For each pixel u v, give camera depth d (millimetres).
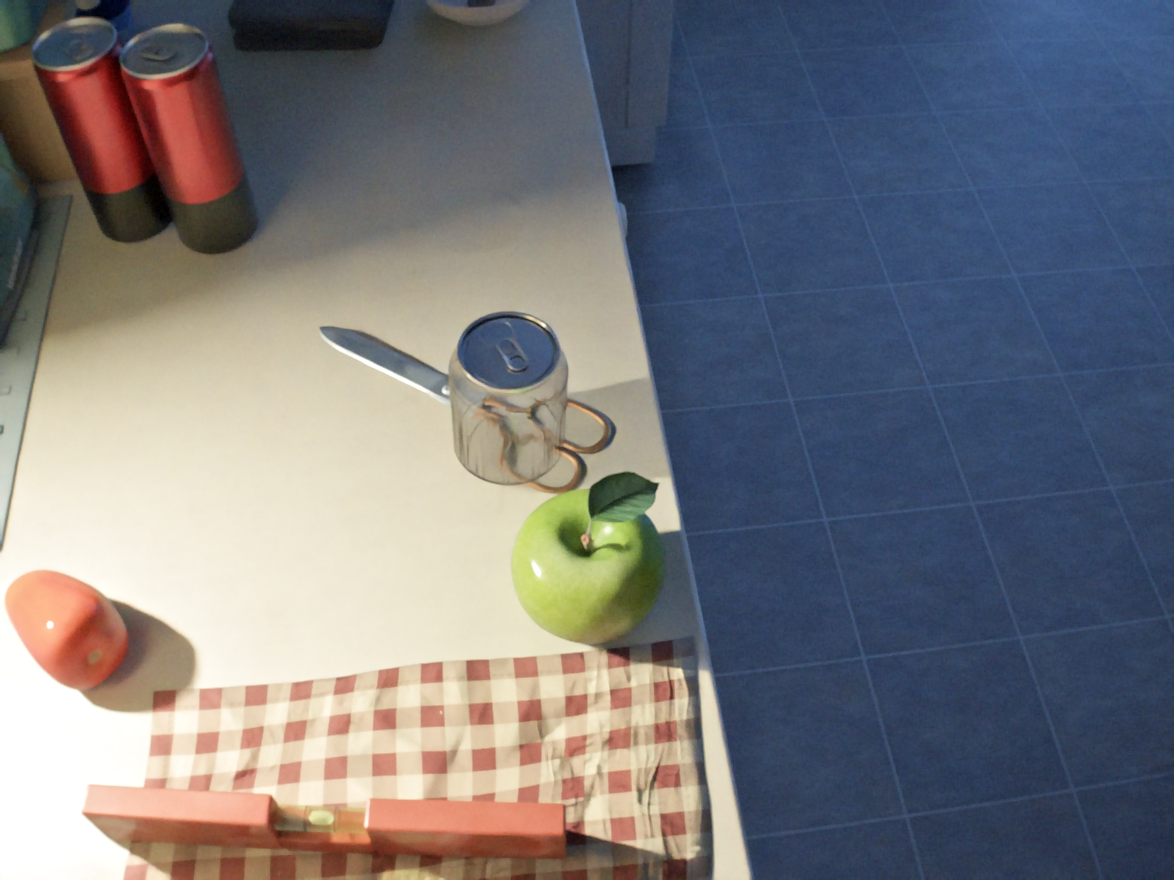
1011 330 1955
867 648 1610
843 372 1902
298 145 872
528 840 533
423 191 840
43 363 748
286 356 749
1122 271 2038
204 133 720
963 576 1676
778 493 1764
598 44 1937
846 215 2121
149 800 534
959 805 1475
